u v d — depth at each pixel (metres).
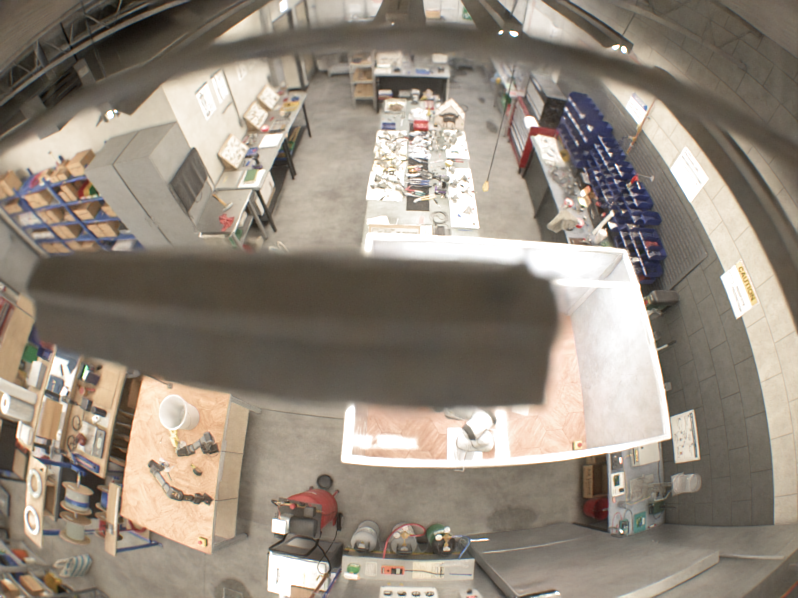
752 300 1.353
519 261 0.619
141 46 2.575
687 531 1.313
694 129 0.991
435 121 4.120
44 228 3.737
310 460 2.900
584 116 0.232
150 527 1.770
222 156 3.646
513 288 0.442
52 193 3.048
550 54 0.370
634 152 2.736
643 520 1.749
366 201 4.692
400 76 5.297
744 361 1.370
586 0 2.976
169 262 0.506
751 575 0.413
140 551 2.099
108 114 1.080
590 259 2.083
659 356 2.376
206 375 0.494
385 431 2.321
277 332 0.482
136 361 0.499
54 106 0.425
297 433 3.043
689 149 1.932
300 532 1.765
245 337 0.489
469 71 7.235
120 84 0.389
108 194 2.793
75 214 3.353
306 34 0.384
